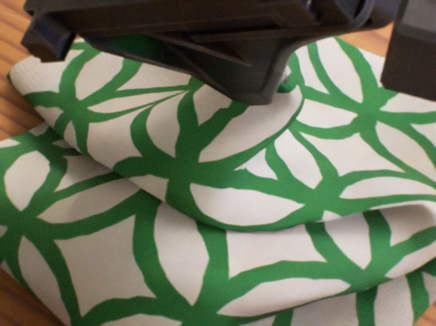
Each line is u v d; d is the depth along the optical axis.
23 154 0.477
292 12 0.273
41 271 0.435
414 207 0.428
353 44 0.517
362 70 0.507
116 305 0.419
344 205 0.420
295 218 0.417
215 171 0.404
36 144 0.484
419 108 0.493
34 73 0.492
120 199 0.428
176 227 0.418
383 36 0.519
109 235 0.422
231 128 0.403
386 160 0.458
